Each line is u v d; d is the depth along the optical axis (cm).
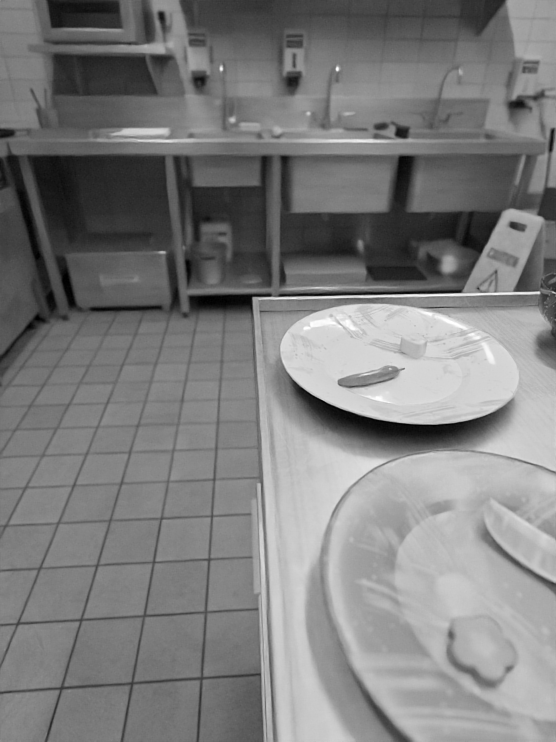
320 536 31.7
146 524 138.3
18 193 262.3
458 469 35.0
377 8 244.3
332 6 242.6
